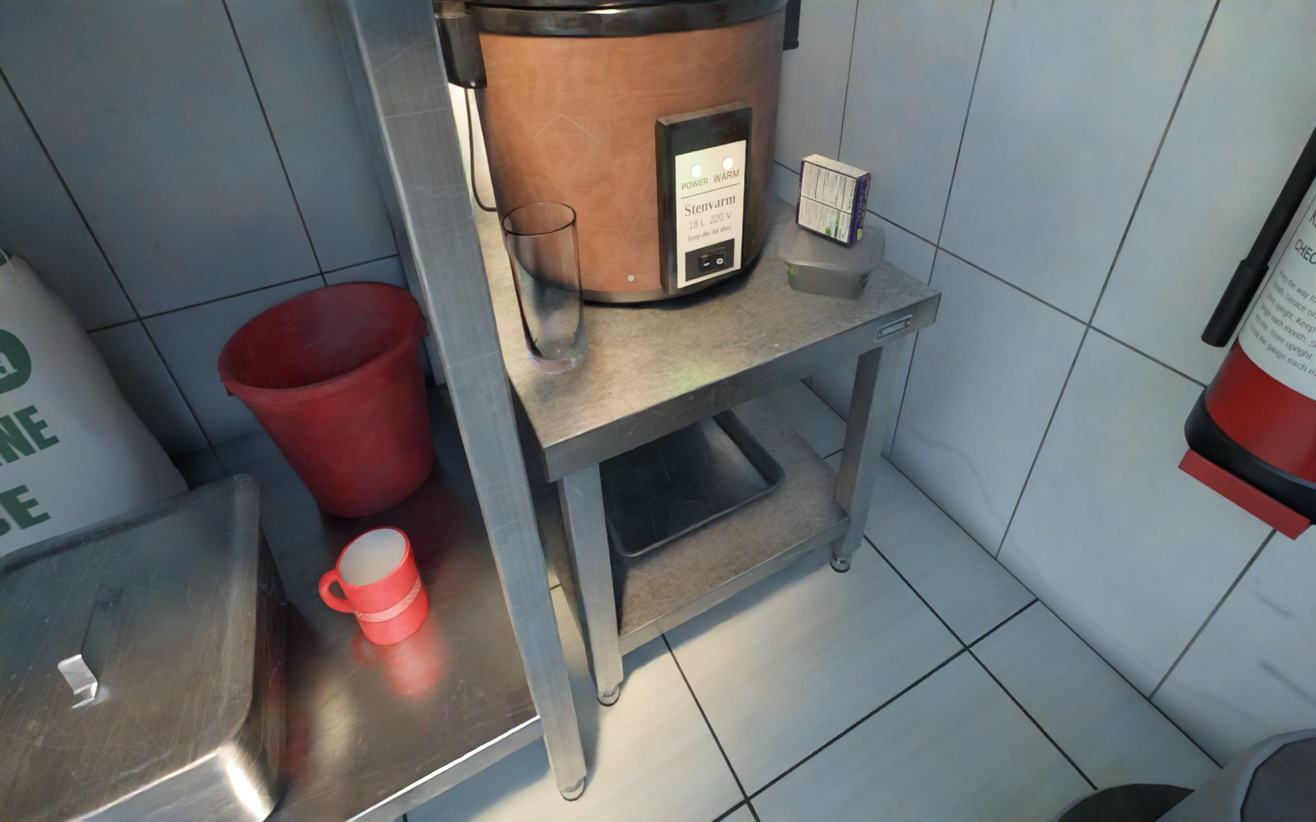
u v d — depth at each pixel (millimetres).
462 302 386
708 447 1040
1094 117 704
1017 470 928
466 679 674
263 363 837
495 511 480
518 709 647
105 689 519
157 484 780
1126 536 801
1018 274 841
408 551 688
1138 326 720
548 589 553
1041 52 738
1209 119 610
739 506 925
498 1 569
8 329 616
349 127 892
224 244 886
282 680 651
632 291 700
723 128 613
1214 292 644
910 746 801
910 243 1000
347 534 836
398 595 680
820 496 951
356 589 653
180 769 463
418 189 343
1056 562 908
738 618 951
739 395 641
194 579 601
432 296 375
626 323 701
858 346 698
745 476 986
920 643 908
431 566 790
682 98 595
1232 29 577
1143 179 676
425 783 601
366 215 958
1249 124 584
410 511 863
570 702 654
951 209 912
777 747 807
